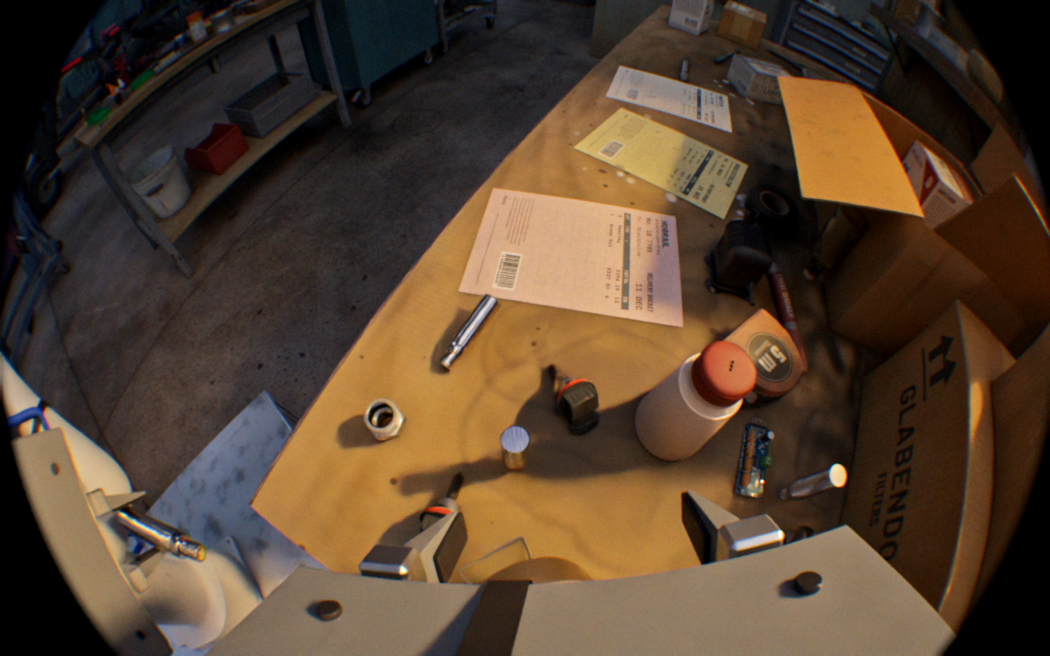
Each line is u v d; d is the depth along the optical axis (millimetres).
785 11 1487
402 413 310
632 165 484
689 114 571
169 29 2192
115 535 172
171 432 1071
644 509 276
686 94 612
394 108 2107
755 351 307
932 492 163
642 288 381
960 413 166
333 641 57
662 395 264
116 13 1553
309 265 1474
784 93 382
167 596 216
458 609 69
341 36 1700
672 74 658
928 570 126
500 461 294
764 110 616
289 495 268
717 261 378
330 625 61
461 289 373
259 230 1580
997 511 104
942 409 190
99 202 1822
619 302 371
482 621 62
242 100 1615
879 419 274
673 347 349
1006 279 175
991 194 134
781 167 515
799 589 53
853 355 348
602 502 279
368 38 1794
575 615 64
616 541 263
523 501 278
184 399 1143
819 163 290
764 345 310
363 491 275
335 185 1731
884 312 306
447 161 1820
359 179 1752
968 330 190
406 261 1491
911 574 140
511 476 288
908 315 290
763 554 69
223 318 1332
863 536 217
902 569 152
